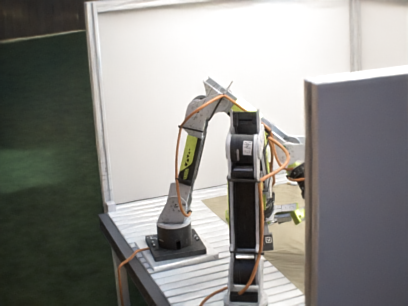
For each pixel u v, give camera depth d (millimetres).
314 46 2383
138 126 2232
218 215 2142
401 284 964
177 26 2190
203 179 2365
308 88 852
